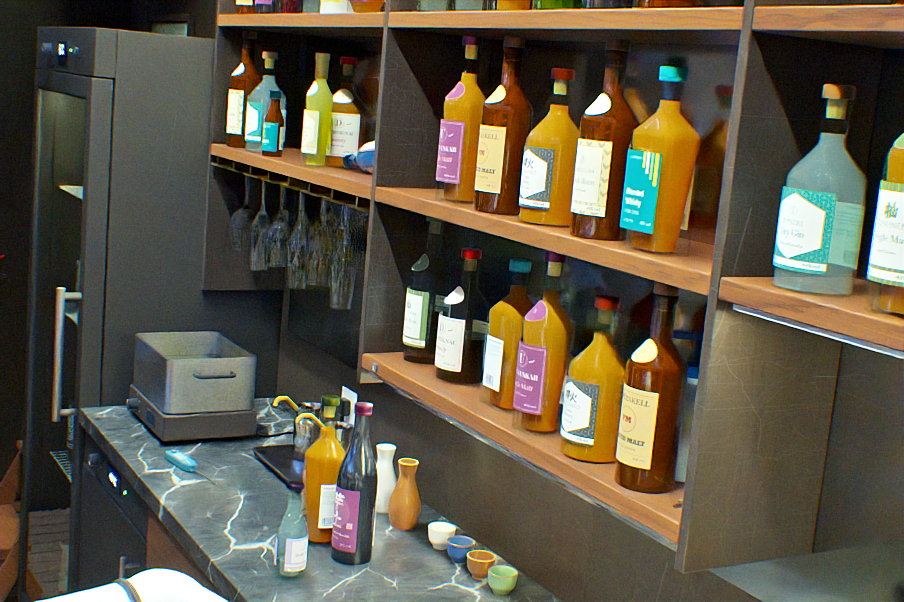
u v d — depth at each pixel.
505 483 2.354
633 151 1.659
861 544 1.595
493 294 2.380
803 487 1.637
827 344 1.609
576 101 2.139
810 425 1.622
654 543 1.967
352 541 2.253
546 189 1.869
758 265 1.524
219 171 3.160
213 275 3.204
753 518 1.602
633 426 1.666
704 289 1.520
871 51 1.550
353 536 2.252
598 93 2.084
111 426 2.978
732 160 1.476
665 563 1.943
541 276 2.236
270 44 3.163
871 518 1.581
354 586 2.171
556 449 1.842
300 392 3.226
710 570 1.846
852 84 1.544
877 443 1.572
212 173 3.152
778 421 1.591
